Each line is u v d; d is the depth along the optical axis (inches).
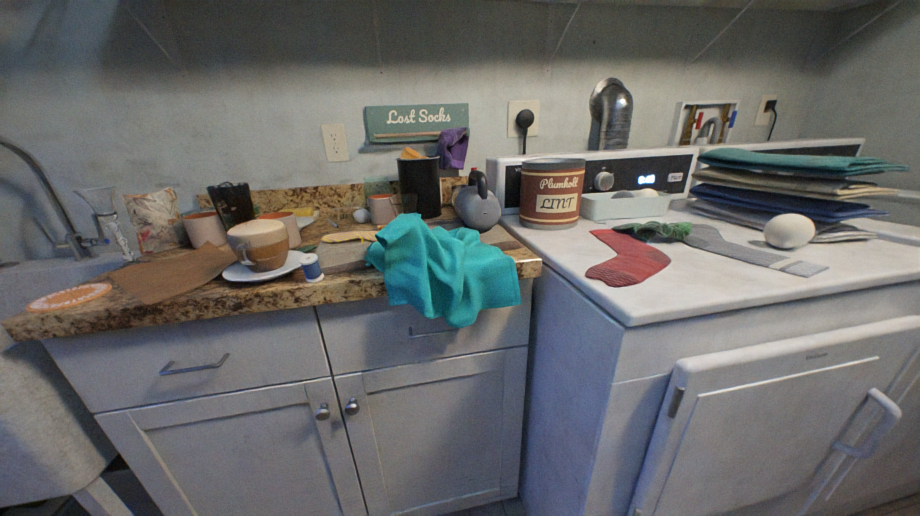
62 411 22.46
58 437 22.15
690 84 44.33
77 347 20.49
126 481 40.59
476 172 28.78
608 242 25.81
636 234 26.60
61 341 20.15
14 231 35.89
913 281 20.03
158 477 25.88
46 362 21.64
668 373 18.79
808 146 40.60
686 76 43.77
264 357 23.40
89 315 18.94
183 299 19.76
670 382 18.33
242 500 29.09
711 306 16.85
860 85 43.67
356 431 28.05
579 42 39.48
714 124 44.39
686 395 17.88
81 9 29.96
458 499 34.97
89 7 30.01
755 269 20.17
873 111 42.76
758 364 18.05
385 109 37.82
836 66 45.80
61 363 20.70
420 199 35.68
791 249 23.07
